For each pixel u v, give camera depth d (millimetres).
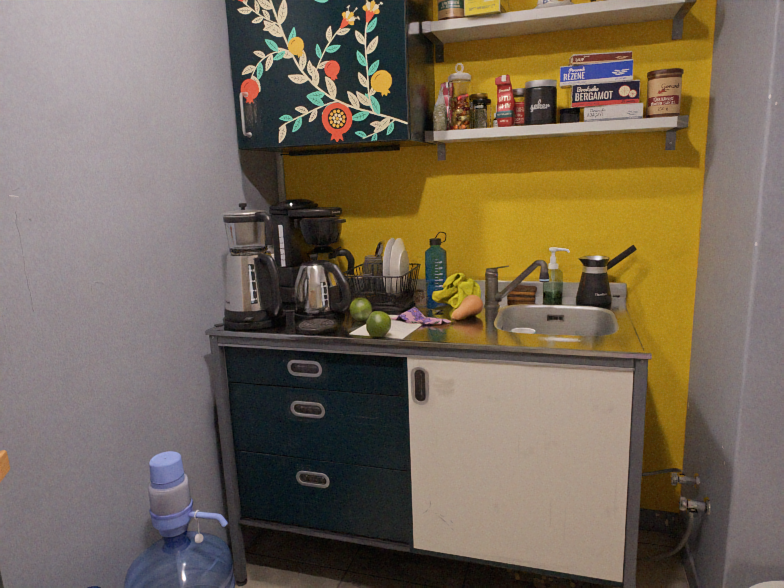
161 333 1616
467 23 1749
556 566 1535
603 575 1501
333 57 1712
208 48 1795
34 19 1211
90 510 1387
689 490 1896
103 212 1404
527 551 1552
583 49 1838
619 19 1729
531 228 2003
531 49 1883
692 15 1730
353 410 1648
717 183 1638
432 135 1849
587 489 1465
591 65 1692
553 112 1757
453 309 1855
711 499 1619
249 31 1774
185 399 1727
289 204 1976
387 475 1659
